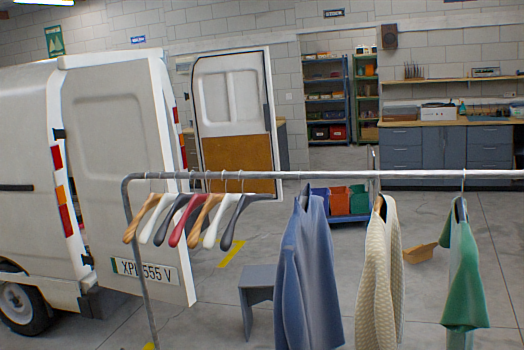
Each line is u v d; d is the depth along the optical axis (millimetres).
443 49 5665
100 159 2519
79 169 2613
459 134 5314
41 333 3387
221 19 6515
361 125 8810
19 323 3320
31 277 3059
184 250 2468
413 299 3382
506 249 3959
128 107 2307
